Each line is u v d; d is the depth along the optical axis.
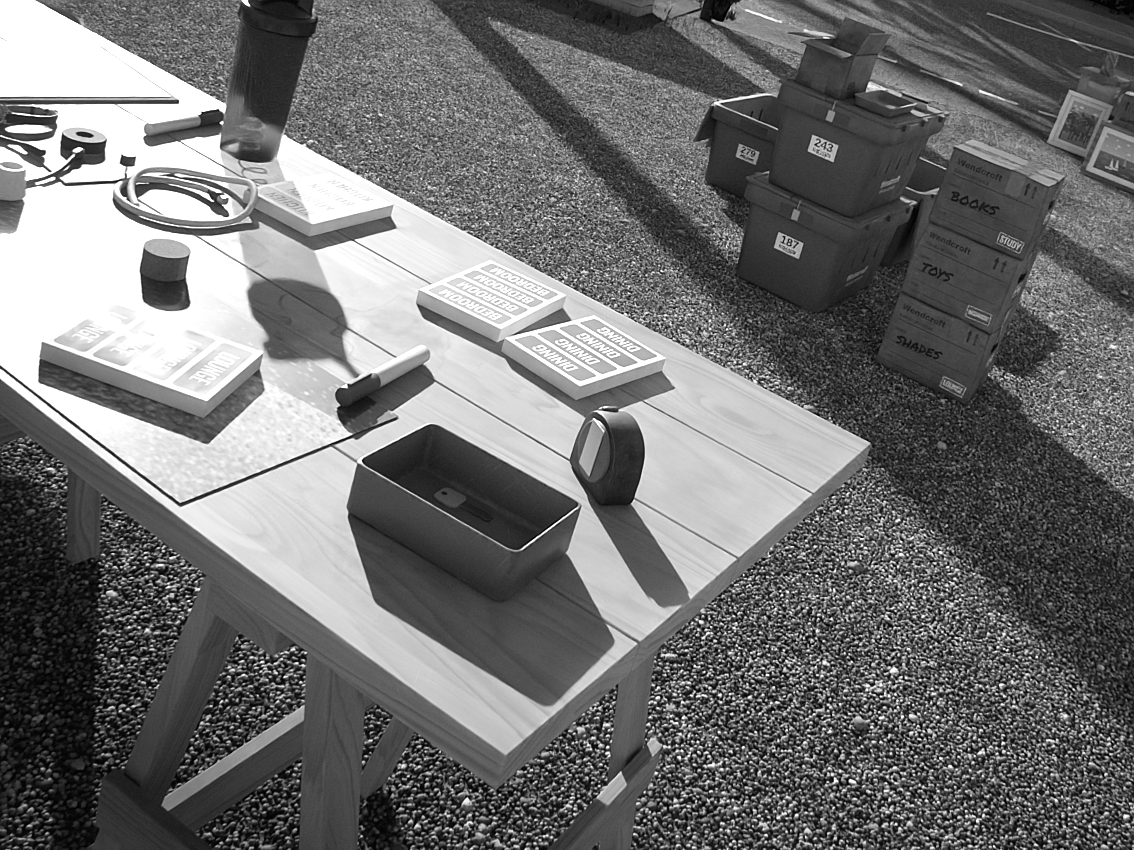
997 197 3.465
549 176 4.390
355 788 0.923
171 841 0.939
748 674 2.101
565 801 1.696
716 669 2.092
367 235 1.438
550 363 1.238
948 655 2.341
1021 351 4.173
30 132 1.396
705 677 2.053
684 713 1.954
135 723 1.577
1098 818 1.997
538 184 4.266
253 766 1.238
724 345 3.443
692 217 4.462
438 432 1.002
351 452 1.004
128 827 0.960
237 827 1.484
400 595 0.854
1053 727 2.215
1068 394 3.926
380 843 1.529
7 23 1.741
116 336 1.019
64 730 1.523
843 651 2.253
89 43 1.774
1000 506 3.010
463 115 4.777
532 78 5.694
